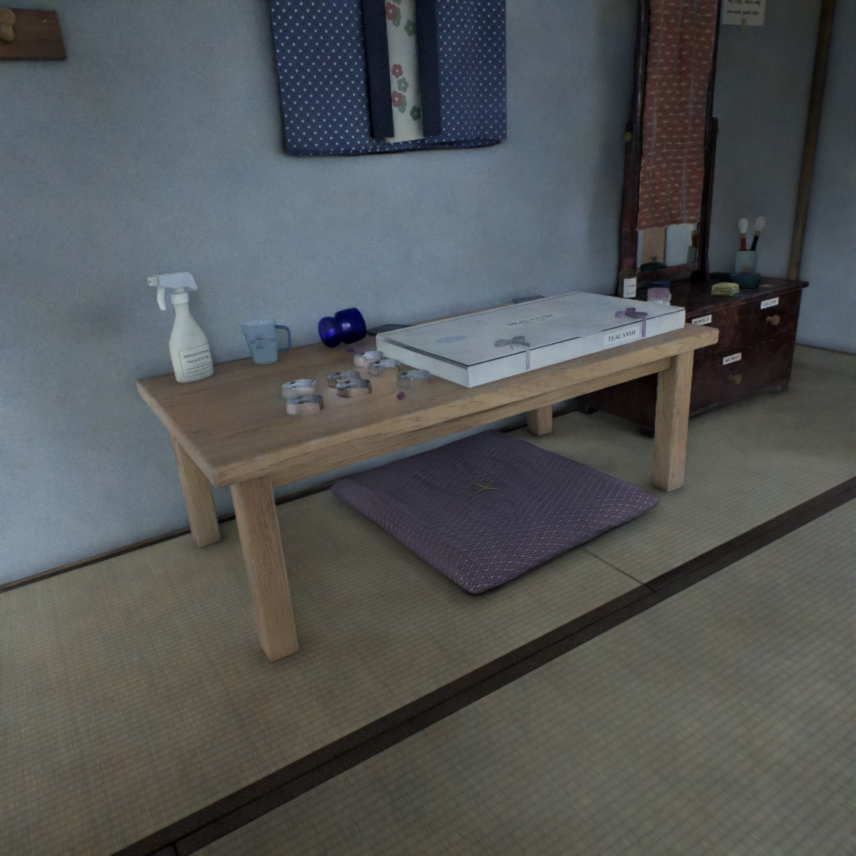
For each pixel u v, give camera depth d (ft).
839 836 2.843
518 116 6.307
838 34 8.100
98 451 5.180
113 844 3.040
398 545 5.239
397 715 3.630
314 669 4.010
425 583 4.745
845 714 3.433
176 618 4.567
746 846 2.831
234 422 4.039
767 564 4.675
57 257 4.682
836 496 5.491
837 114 8.324
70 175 4.589
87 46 4.439
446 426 4.351
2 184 4.406
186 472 5.167
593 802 3.070
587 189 6.983
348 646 4.180
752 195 8.386
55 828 3.136
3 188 4.415
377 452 4.128
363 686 3.851
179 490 5.600
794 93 8.266
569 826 2.969
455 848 2.911
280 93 5.092
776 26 7.775
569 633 4.150
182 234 5.063
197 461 3.707
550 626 4.224
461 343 4.765
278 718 3.671
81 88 4.485
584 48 6.481
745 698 3.576
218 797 3.231
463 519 5.064
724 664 3.817
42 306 4.717
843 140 8.339
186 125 4.874
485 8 5.695
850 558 4.674
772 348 7.421
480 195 6.329
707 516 5.324
